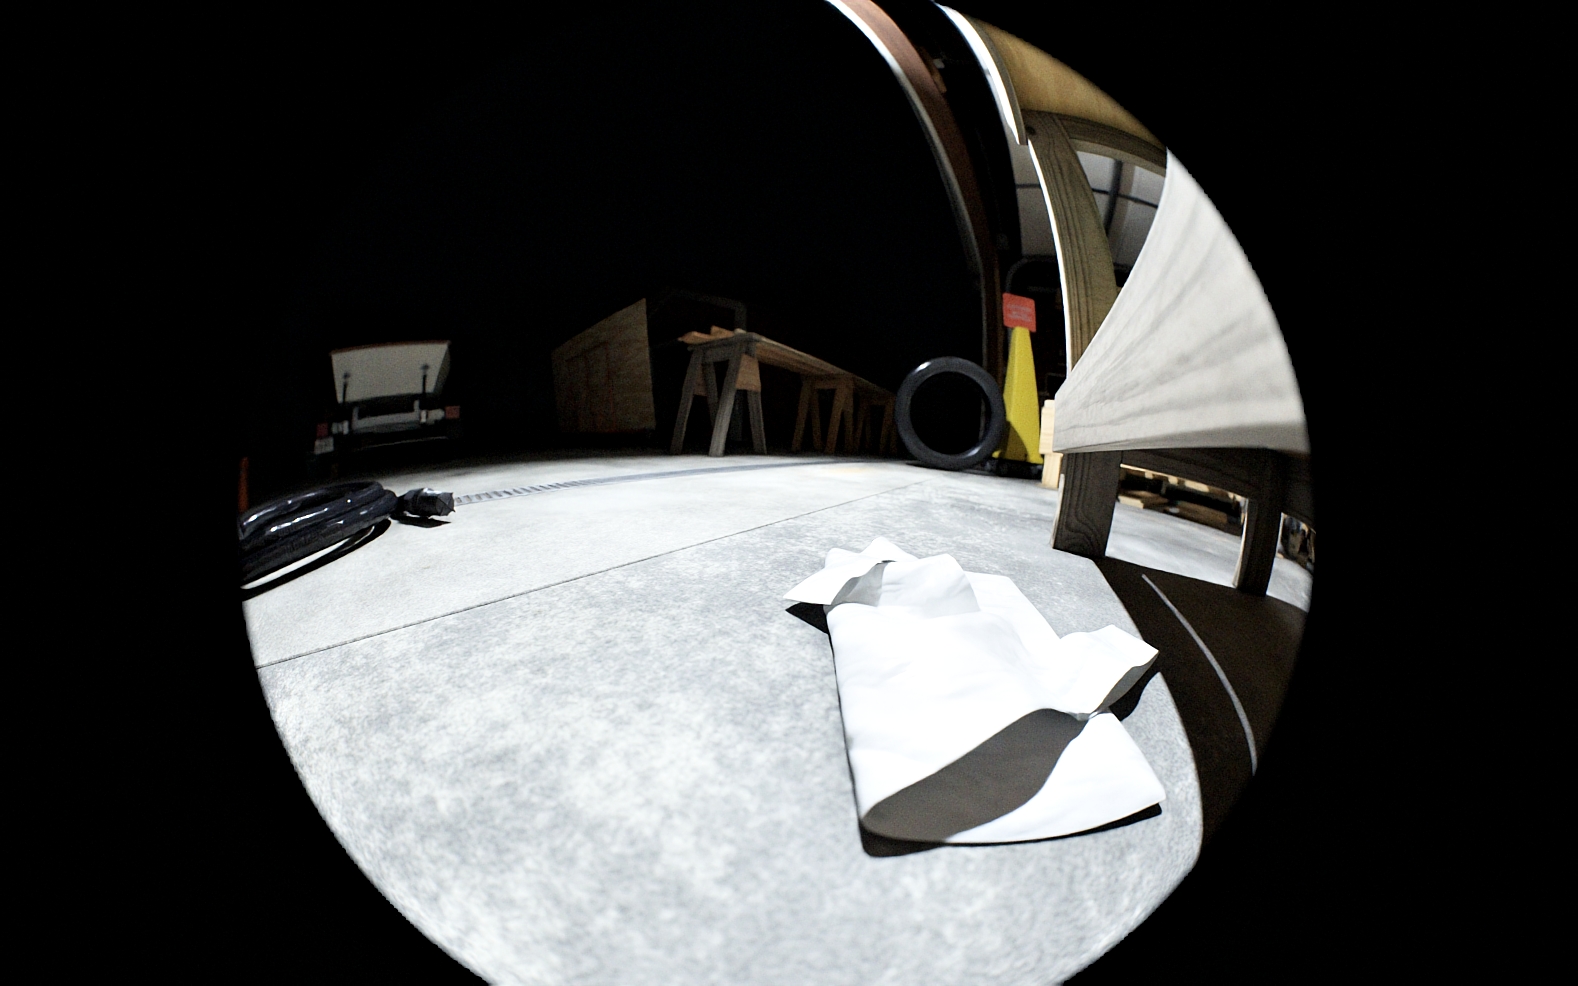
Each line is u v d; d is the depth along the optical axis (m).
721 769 0.116
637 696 0.153
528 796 0.085
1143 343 0.093
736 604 0.258
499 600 0.225
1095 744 0.094
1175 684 0.118
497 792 0.081
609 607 0.237
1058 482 1.429
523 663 0.160
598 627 0.209
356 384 1.107
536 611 0.217
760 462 1.648
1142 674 0.137
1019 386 1.904
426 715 0.100
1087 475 0.378
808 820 0.095
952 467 1.882
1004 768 0.101
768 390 6.572
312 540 0.168
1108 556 0.391
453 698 0.118
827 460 2.060
